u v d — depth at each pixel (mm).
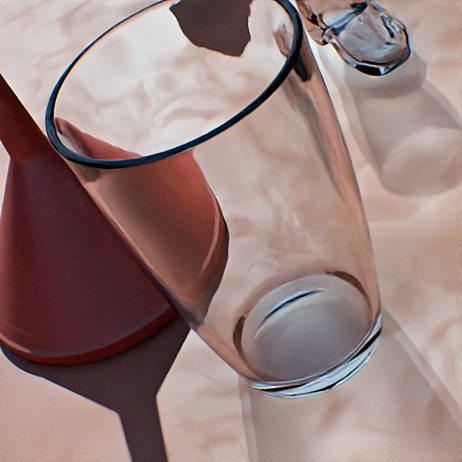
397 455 367
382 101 503
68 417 437
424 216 442
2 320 474
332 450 379
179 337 446
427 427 371
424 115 485
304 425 391
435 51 515
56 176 444
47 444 431
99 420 430
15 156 443
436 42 519
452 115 478
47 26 679
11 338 470
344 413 388
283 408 400
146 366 441
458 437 363
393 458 367
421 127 480
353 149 487
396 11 549
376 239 443
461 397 374
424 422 373
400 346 400
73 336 451
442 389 379
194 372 429
